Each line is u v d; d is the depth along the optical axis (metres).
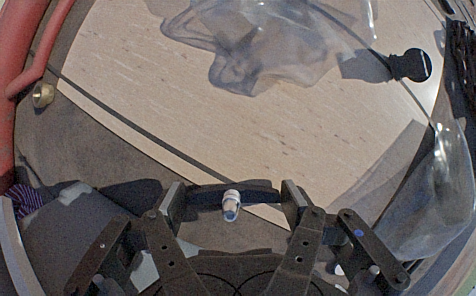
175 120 0.132
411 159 0.138
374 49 0.117
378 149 0.136
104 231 0.068
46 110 0.129
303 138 0.135
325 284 0.050
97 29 0.112
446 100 0.125
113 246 0.062
